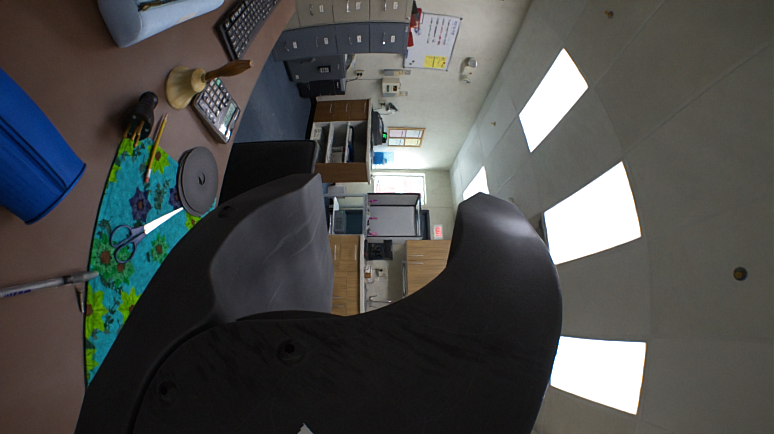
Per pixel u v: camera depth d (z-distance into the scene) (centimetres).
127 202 19.6
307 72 241.5
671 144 74.6
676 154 72.1
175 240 31.4
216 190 43.8
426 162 558.3
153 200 25.5
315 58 223.1
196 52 28.1
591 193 159.7
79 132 10.2
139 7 9.5
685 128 61.8
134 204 21.1
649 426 60.1
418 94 353.7
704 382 40.2
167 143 27.6
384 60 287.6
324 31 176.9
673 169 76.2
